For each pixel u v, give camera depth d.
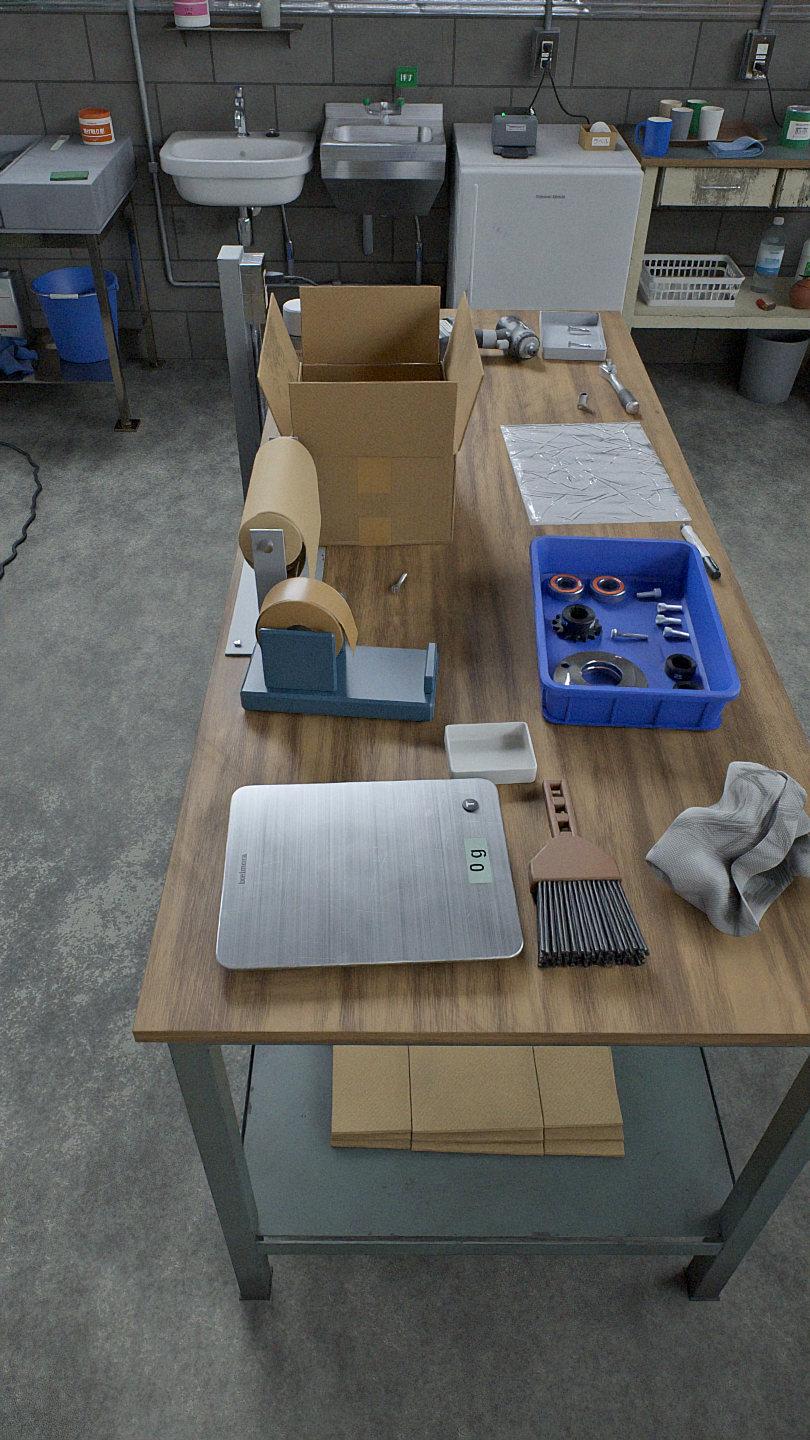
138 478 3.372
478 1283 1.541
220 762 1.216
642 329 4.019
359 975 0.996
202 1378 1.445
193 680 2.597
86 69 3.409
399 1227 1.386
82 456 3.482
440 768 1.212
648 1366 1.461
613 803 1.172
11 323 3.707
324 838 1.098
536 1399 1.430
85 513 3.202
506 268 3.240
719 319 3.528
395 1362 1.462
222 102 3.477
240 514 3.207
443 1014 0.965
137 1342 1.478
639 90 3.454
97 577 2.938
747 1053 1.832
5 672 2.613
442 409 1.409
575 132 3.396
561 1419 1.412
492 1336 1.488
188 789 1.182
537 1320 1.504
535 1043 0.964
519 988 0.987
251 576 1.503
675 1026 0.958
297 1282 1.540
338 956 0.986
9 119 3.511
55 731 2.449
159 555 3.027
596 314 2.248
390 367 1.716
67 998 1.902
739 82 3.438
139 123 3.520
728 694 1.209
